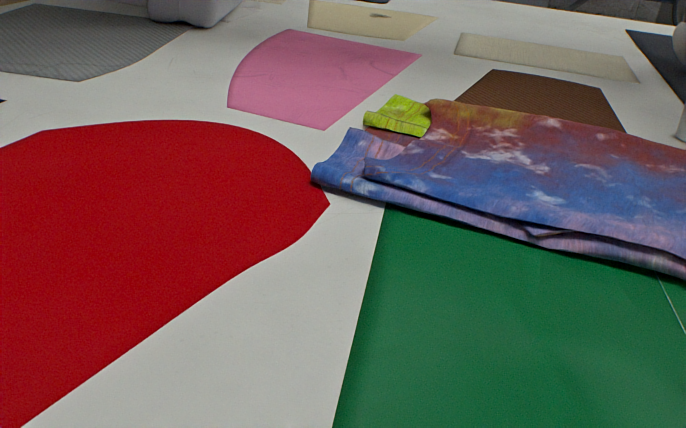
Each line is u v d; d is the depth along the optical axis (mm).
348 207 288
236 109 385
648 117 458
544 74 537
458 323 220
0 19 512
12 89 378
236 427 170
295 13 656
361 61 513
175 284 223
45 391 174
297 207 282
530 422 182
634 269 265
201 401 177
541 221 270
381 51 549
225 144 336
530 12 808
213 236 253
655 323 232
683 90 529
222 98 401
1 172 283
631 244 262
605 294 246
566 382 199
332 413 178
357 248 258
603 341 219
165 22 553
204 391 180
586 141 356
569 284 249
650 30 780
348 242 261
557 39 674
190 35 533
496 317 225
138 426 167
